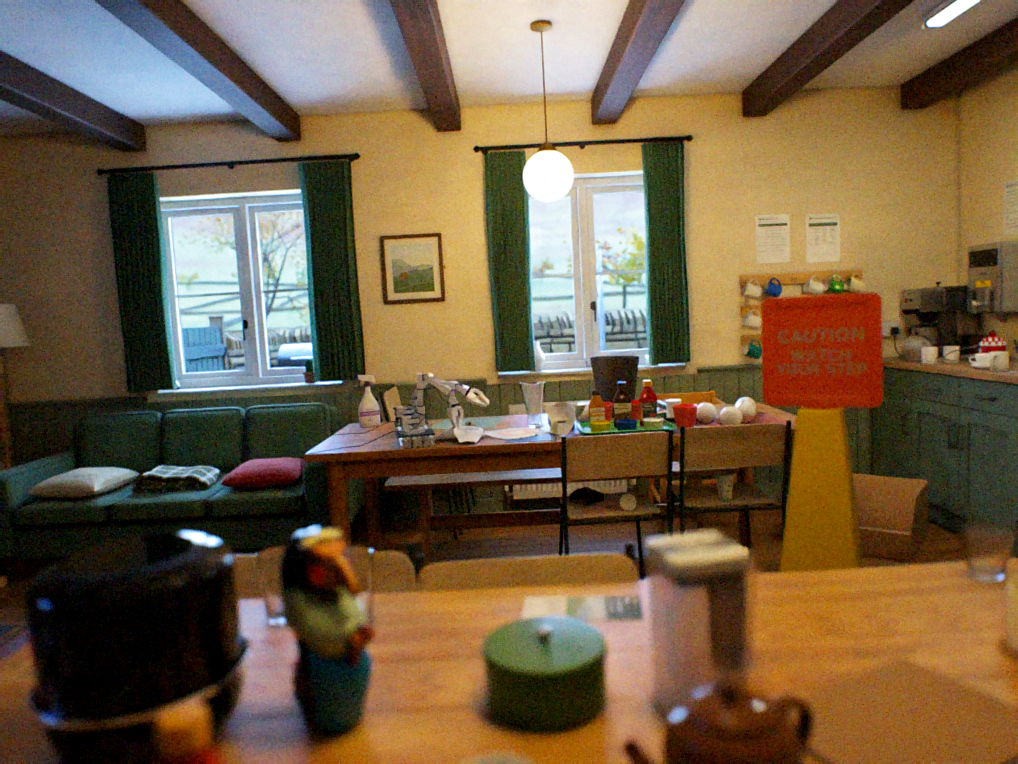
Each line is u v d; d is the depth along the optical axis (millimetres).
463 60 3560
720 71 3922
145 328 4365
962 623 1106
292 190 4400
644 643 1106
